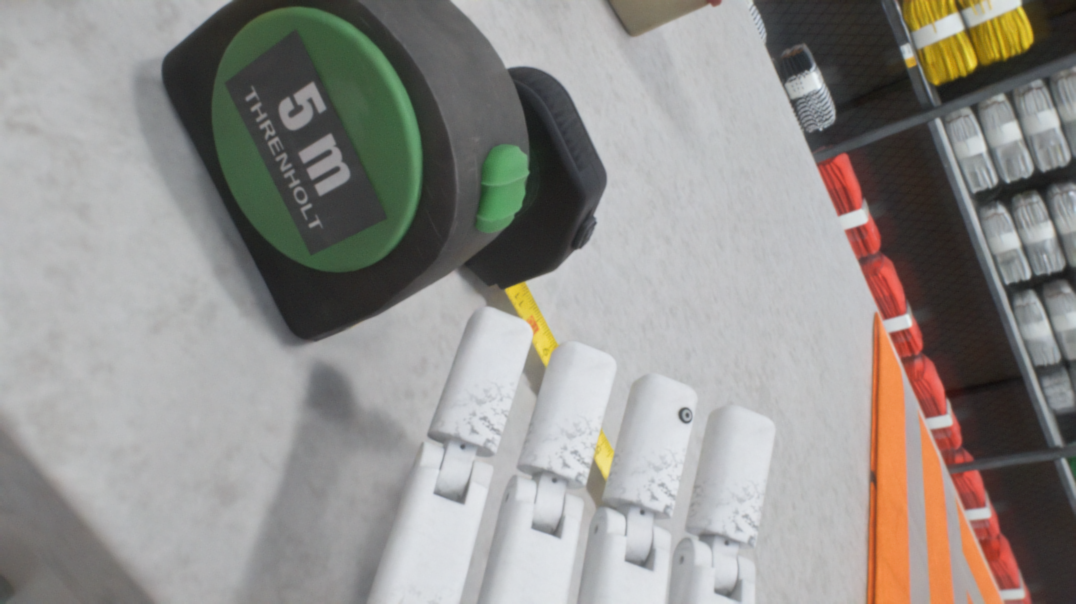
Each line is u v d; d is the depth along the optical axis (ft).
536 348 0.816
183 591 0.475
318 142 0.497
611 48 1.307
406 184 0.477
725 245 1.499
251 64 0.500
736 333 1.408
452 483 0.486
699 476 0.556
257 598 0.512
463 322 0.772
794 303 1.782
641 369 1.060
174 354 0.514
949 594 2.169
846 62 8.249
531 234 0.737
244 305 0.569
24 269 0.453
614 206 1.138
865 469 1.876
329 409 0.605
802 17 8.193
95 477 0.452
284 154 0.514
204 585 0.486
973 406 9.650
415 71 0.460
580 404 0.523
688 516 0.548
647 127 1.339
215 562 0.496
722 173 1.616
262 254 0.573
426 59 0.464
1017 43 6.374
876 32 8.003
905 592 1.784
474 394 0.504
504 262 0.764
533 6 1.108
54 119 0.493
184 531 0.486
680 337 1.198
